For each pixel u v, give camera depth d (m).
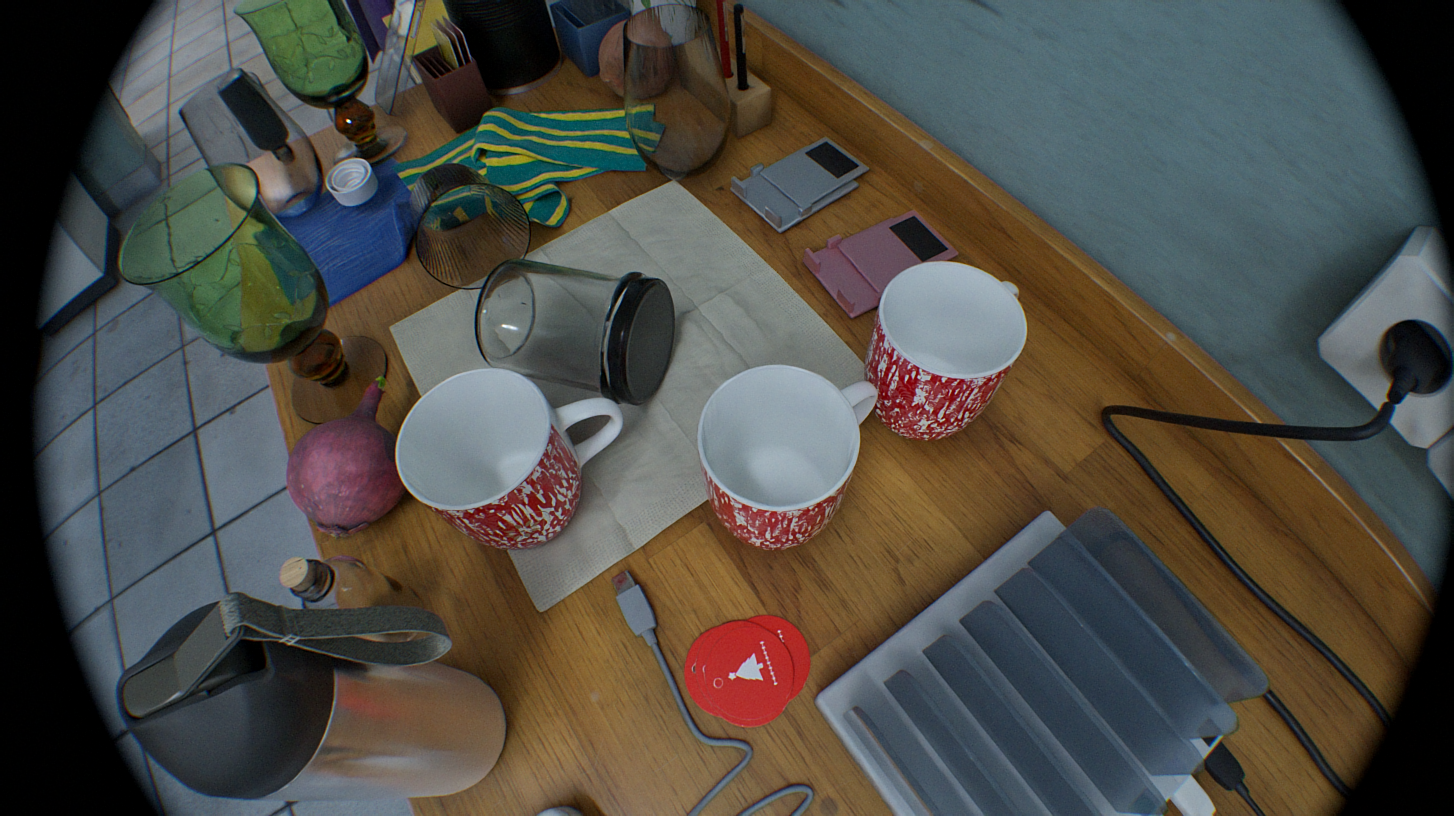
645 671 0.348
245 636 0.159
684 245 0.510
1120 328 0.418
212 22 2.458
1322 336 0.278
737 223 0.523
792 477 0.398
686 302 0.480
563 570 0.378
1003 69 0.405
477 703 0.302
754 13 0.607
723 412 0.352
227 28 2.390
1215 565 0.363
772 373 0.341
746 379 0.340
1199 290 0.367
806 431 0.386
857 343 0.456
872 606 0.361
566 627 0.361
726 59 0.550
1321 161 0.267
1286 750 0.305
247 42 2.281
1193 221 0.347
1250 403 0.363
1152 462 0.400
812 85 0.568
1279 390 0.350
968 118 0.455
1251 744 0.309
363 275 0.508
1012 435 0.414
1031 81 0.392
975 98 0.439
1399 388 0.225
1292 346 0.329
